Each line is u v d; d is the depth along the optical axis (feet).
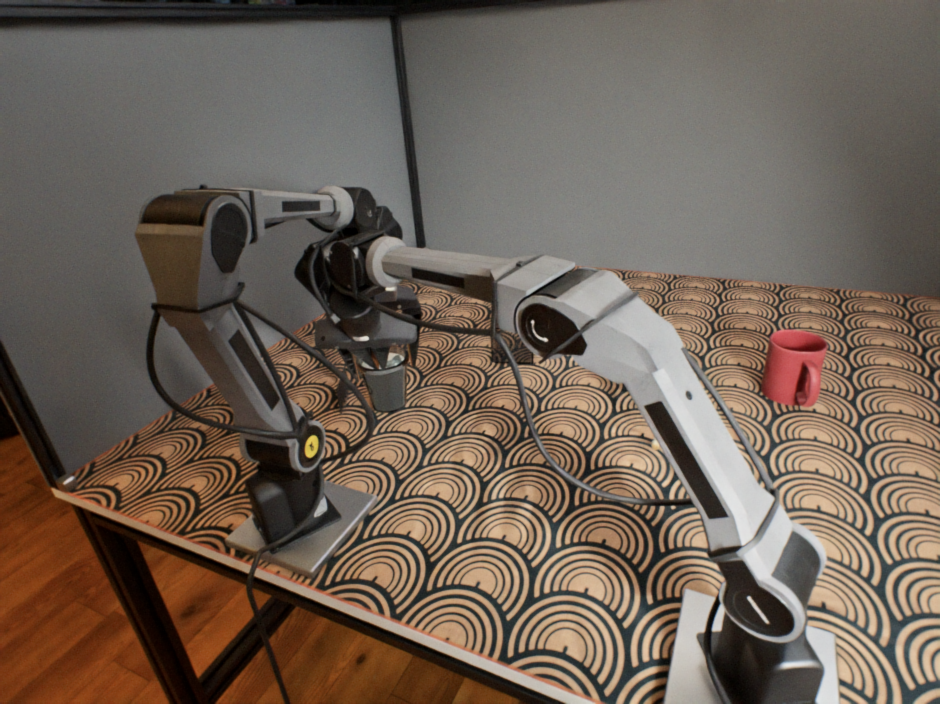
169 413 3.489
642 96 4.370
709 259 4.681
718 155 4.326
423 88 5.080
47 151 2.729
